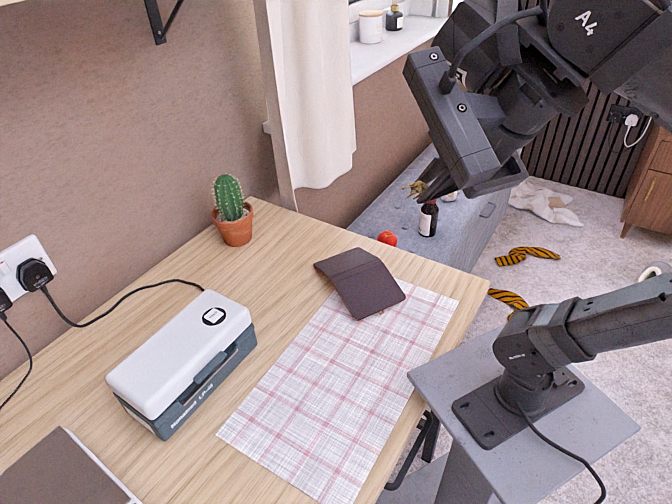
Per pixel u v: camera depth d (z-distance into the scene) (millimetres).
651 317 394
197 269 912
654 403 1418
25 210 687
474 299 811
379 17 1555
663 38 283
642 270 1845
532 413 576
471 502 744
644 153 1987
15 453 619
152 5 749
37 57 630
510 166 470
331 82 1102
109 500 536
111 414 663
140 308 833
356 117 1492
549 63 370
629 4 293
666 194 1821
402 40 1625
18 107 630
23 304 733
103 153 769
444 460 1306
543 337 486
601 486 511
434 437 1209
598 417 582
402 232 1470
